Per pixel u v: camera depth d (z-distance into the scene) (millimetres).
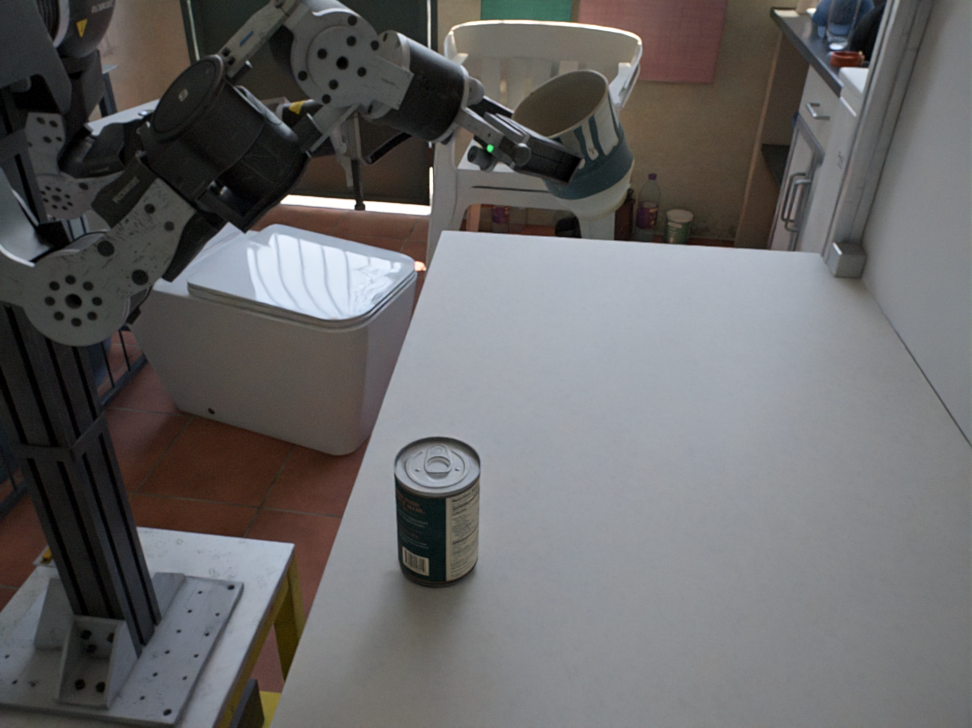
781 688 577
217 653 962
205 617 993
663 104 2937
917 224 973
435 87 529
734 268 1149
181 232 497
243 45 484
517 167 535
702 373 918
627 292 1079
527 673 581
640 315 1027
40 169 842
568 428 825
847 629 622
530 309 1033
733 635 614
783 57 2699
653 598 642
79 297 513
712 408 861
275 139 508
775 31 2761
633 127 2996
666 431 825
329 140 808
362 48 484
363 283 1873
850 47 2060
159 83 3124
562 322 1007
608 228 2384
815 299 1076
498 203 2403
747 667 591
